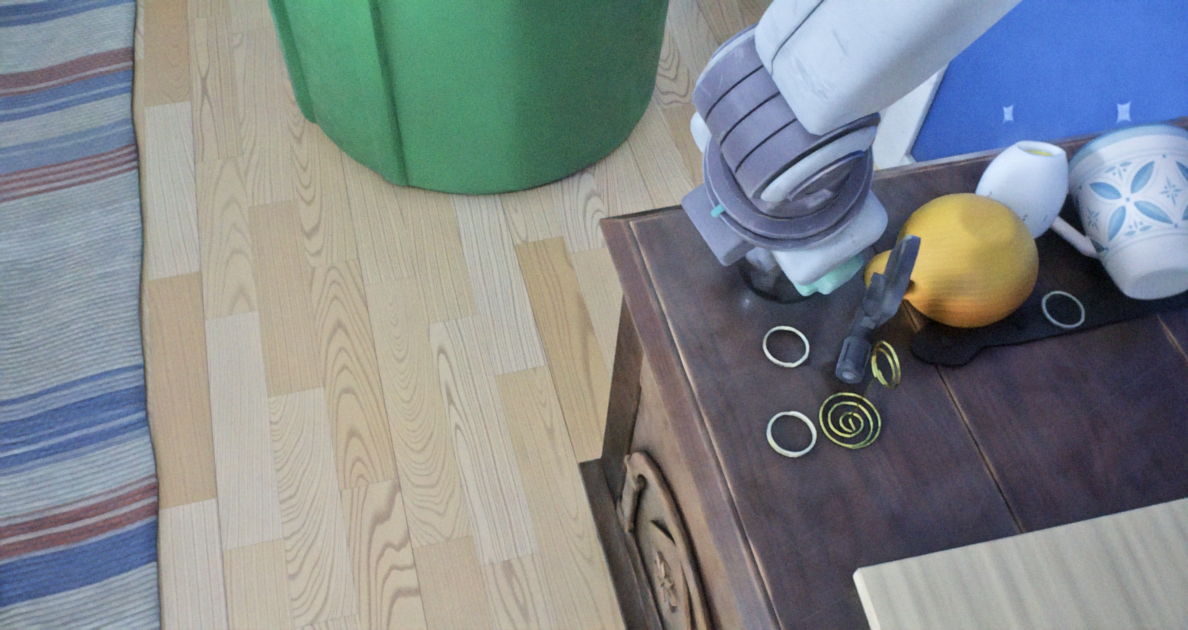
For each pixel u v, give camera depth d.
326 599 1.042
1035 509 0.595
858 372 0.624
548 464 1.146
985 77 1.165
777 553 0.571
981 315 0.637
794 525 0.581
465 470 1.136
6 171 1.338
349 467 1.129
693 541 0.717
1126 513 0.584
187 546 1.065
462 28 1.107
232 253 1.288
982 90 1.176
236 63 1.488
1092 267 0.705
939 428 0.623
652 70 1.387
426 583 1.059
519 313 1.261
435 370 1.207
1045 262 0.705
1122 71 0.947
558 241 1.329
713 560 0.658
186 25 1.531
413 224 1.332
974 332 0.664
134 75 1.463
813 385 0.636
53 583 1.023
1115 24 0.944
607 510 0.994
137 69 1.471
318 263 1.287
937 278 0.631
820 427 0.619
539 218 1.349
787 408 0.626
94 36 1.492
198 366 1.191
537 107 1.236
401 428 1.161
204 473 1.114
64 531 1.056
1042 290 0.691
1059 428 0.628
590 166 1.407
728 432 0.614
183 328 1.220
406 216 1.339
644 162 1.417
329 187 1.360
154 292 1.247
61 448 1.110
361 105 1.254
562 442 1.163
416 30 1.113
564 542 1.094
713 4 1.625
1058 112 1.051
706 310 0.664
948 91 1.246
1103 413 0.637
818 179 0.312
